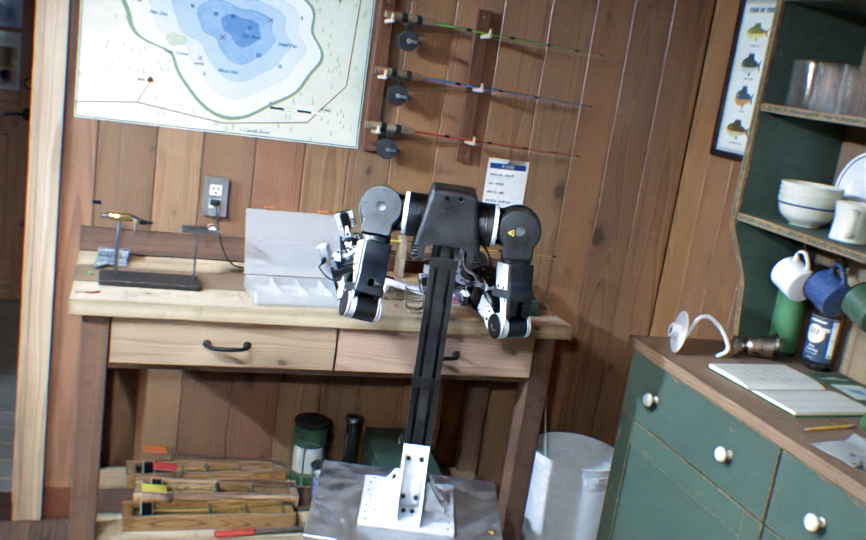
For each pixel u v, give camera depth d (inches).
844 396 88.81
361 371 101.70
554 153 120.86
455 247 83.00
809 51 96.29
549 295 128.30
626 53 122.72
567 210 125.87
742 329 102.60
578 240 127.48
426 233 82.71
